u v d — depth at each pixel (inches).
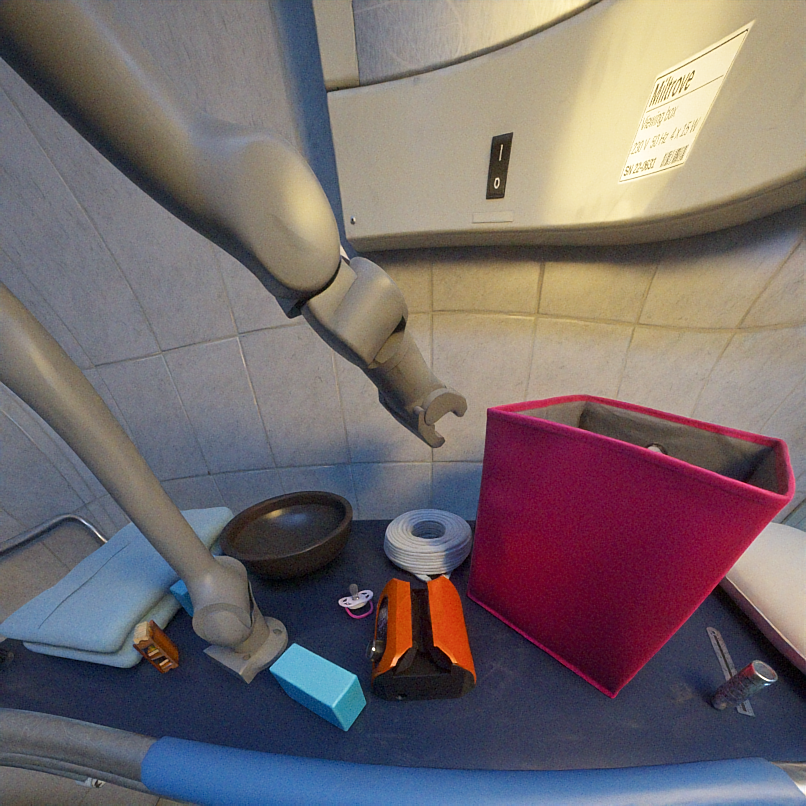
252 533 22.24
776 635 13.94
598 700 13.76
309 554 17.83
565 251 14.99
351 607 18.48
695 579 8.42
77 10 4.73
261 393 22.93
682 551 8.37
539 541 12.80
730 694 11.80
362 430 25.16
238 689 15.02
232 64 12.38
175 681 15.35
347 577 21.19
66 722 4.79
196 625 12.22
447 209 12.53
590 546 11.06
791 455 21.75
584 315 17.35
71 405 6.66
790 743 11.20
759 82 10.87
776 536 17.10
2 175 15.23
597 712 13.33
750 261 14.80
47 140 14.30
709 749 11.51
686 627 16.72
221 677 15.55
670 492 7.91
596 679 14.08
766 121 11.23
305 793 3.98
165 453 26.80
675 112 10.95
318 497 23.35
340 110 11.09
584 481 9.94
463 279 16.68
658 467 7.85
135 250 15.98
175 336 19.29
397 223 13.02
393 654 12.35
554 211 12.31
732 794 3.48
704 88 10.79
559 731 12.91
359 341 8.74
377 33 10.36
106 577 17.34
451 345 19.93
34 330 6.02
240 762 4.29
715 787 3.58
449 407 14.68
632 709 13.28
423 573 20.33
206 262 16.19
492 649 16.32
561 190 11.89
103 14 4.82
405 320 9.26
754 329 16.61
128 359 20.35
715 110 11.01
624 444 8.27
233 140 5.26
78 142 14.13
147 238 15.61
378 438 25.62
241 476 28.78
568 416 15.98
